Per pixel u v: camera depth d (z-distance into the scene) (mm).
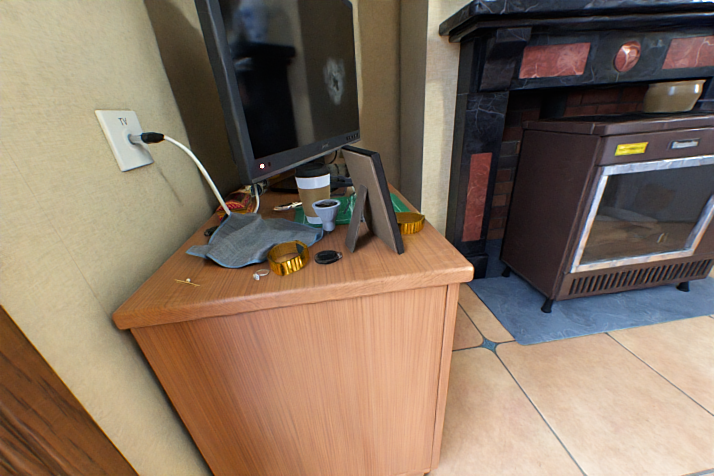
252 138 534
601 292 1089
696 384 832
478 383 882
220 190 755
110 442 304
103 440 296
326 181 499
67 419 262
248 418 450
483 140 1109
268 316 368
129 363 369
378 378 452
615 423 749
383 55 1342
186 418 431
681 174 1062
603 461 674
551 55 995
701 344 958
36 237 272
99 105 371
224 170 803
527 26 864
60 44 324
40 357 244
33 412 235
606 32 991
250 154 533
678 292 1198
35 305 264
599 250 1067
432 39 1020
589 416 770
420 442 553
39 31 300
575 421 761
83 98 347
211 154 724
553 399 820
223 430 455
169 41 577
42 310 270
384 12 1270
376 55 1338
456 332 1083
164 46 554
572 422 759
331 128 881
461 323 1125
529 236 1156
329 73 838
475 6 786
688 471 646
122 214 389
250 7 503
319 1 746
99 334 329
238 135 504
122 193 393
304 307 370
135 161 420
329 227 482
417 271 363
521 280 1352
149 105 481
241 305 341
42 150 288
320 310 376
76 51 345
